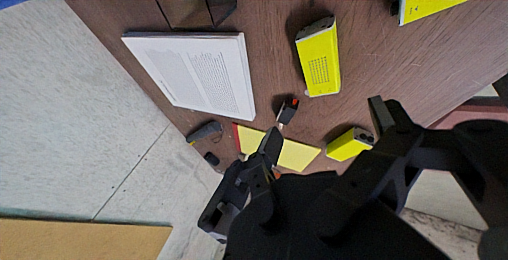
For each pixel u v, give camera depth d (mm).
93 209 542
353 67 236
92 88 457
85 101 450
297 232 60
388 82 236
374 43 203
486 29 160
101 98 484
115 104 524
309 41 197
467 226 1913
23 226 379
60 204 456
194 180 1119
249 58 289
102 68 468
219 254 2056
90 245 535
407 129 65
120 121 552
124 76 528
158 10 275
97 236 550
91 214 540
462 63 188
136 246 728
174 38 285
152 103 652
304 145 452
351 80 254
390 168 55
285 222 66
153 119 676
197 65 320
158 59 349
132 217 703
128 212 677
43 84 371
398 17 161
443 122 501
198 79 356
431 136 64
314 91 256
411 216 2036
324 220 51
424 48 189
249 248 66
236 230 77
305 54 212
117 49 410
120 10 304
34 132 377
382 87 245
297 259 54
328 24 185
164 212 900
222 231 90
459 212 1725
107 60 474
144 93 609
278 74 294
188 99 445
